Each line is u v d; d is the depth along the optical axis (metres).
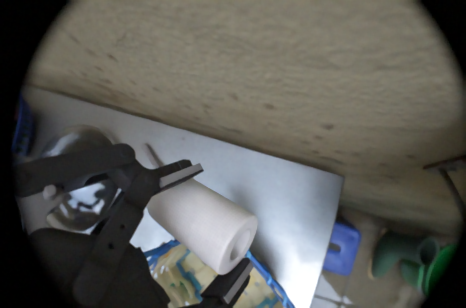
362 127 0.206
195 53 0.175
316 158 0.368
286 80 0.173
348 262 0.749
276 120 0.261
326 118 0.214
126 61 0.226
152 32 0.161
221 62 0.177
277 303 0.276
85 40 0.200
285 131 0.288
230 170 0.361
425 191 0.340
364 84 0.144
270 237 0.330
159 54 0.193
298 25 0.115
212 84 0.221
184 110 0.340
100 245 0.074
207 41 0.154
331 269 0.748
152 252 0.204
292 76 0.165
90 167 0.087
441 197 0.340
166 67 0.215
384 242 0.919
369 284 0.940
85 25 0.171
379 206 0.674
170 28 0.151
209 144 0.375
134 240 0.345
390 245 0.864
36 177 0.068
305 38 0.123
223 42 0.150
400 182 0.340
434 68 0.104
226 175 0.359
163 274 0.276
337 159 0.335
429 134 0.171
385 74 0.127
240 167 0.360
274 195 0.345
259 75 0.178
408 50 0.102
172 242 0.220
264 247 0.327
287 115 0.237
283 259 0.320
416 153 0.216
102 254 0.073
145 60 0.212
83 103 0.422
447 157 0.196
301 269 0.315
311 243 0.323
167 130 0.388
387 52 0.110
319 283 0.966
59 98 0.433
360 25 0.100
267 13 0.114
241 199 0.348
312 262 0.316
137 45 0.187
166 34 0.159
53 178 0.073
